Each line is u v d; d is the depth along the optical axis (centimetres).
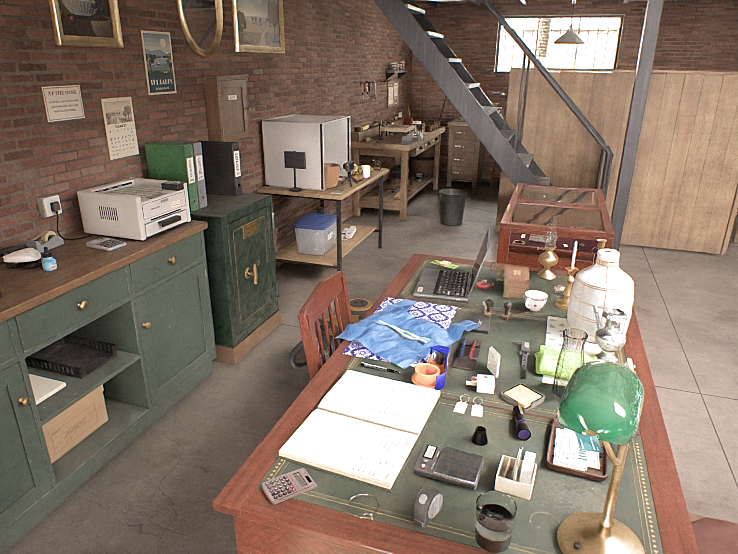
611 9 701.8
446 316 209.3
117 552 198.6
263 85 414.9
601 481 127.2
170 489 228.6
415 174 813.2
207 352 302.6
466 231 584.4
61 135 251.1
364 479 126.0
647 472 130.1
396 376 169.4
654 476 128.8
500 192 563.3
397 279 245.1
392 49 705.9
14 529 200.4
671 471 130.4
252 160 413.7
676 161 501.9
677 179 506.7
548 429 145.4
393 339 189.2
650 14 407.5
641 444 139.8
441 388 163.4
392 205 620.5
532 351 184.9
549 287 238.0
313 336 182.8
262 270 342.4
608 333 174.6
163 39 305.6
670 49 696.3
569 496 122.7
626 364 169.4
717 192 499.8
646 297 422.9
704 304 411.4
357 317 307.2
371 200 631.6
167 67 311.7
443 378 161.8
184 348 283.3
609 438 90.3
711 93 474.9
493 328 200.7
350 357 180.0
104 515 214.9
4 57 220.3
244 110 375.7
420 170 806.0
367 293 425.3
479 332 196.8
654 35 411.3
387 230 585.1
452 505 120.0
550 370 168.6
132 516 214.6
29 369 237.1
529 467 120.8
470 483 124.1
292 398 291.8
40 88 237.7
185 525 210.9
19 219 236.1
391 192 671.4
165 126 317.7
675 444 258.6
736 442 260.1
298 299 413.4
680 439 262.1
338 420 145.6
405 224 607.4
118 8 273.2
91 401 241.3
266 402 288.1
